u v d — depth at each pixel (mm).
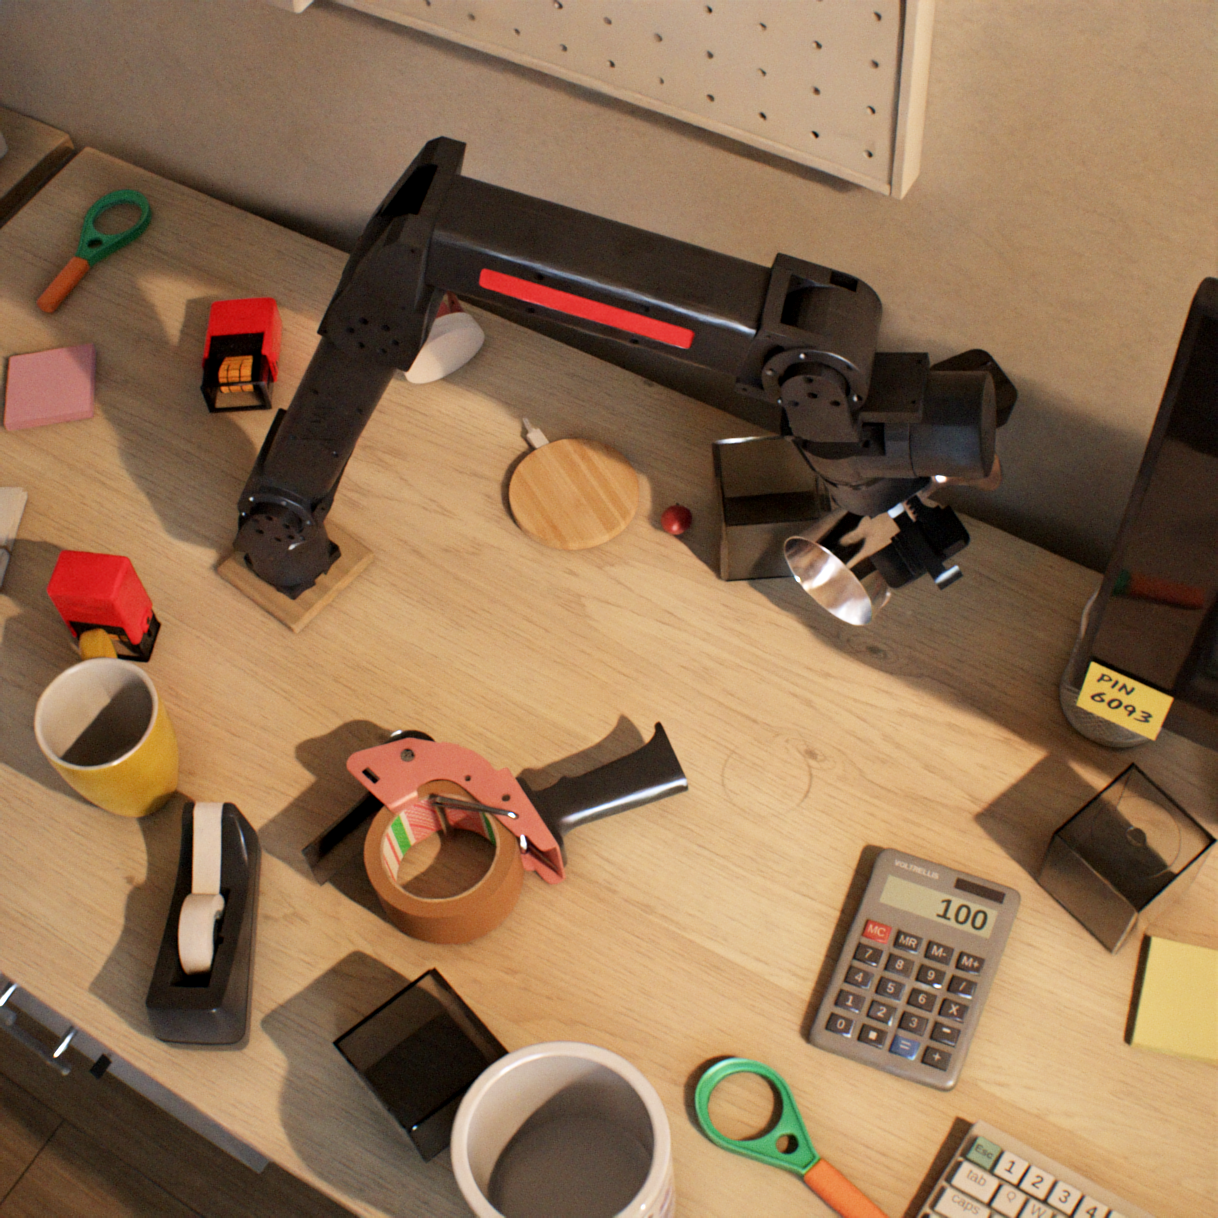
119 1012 1135
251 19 1405
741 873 1161
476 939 1149
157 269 1548
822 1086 1067
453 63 1305
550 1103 1021
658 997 1114
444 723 1250
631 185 1298
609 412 1406
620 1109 1005
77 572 1240
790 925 1136
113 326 1511
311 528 1228
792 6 1037
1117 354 1140
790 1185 1031
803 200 1205
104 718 1227
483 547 1339
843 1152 1040
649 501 1351
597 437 1392
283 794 1226
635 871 1169
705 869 1166
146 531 1375
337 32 1355
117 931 1171
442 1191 1047
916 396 977
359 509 1370
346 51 1367
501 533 1345
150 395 1459
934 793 1183
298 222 1608
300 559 1284
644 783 1161
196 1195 1750
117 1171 1771
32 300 1540
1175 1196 999
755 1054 1085
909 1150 1037
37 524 1388
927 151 1102
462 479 1379
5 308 1537
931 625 1263
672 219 1302
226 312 1456
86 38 1570
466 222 954
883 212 1168
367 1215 1041
